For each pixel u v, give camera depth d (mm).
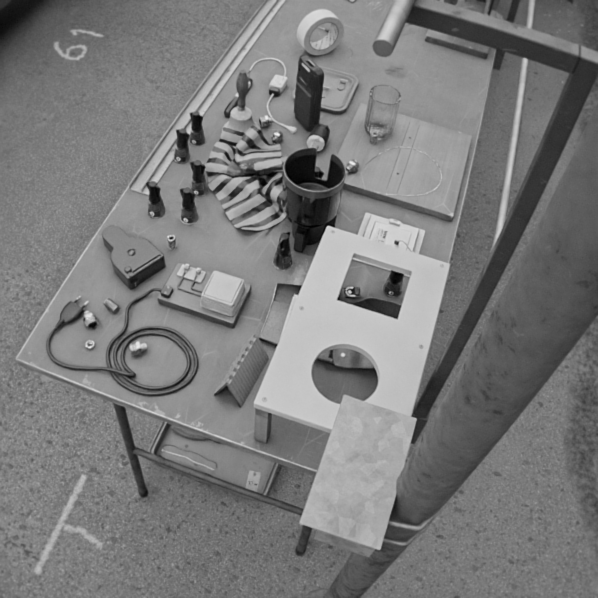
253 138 1258
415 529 695
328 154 1360
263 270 1178
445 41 1617
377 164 1327
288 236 1128
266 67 1521
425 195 1287
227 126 1362
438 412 549
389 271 1196
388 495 690
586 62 486
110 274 1152
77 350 1061
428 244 1239
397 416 744
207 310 1101
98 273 1152
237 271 1173
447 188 1303
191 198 1186
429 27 515
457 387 497
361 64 1554
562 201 323
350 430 731
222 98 1444
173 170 1306
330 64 1545
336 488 692
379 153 1343
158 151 1331
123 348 1063
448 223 1273
